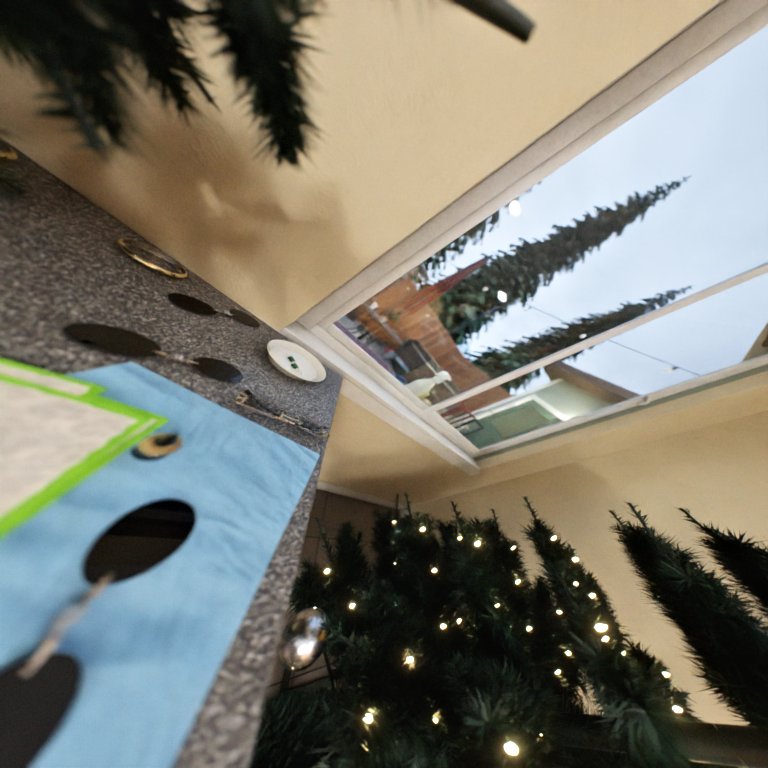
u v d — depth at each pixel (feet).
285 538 0.603
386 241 1.120
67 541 0.347
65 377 0.457
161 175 0.882
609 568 2.657
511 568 1.833
